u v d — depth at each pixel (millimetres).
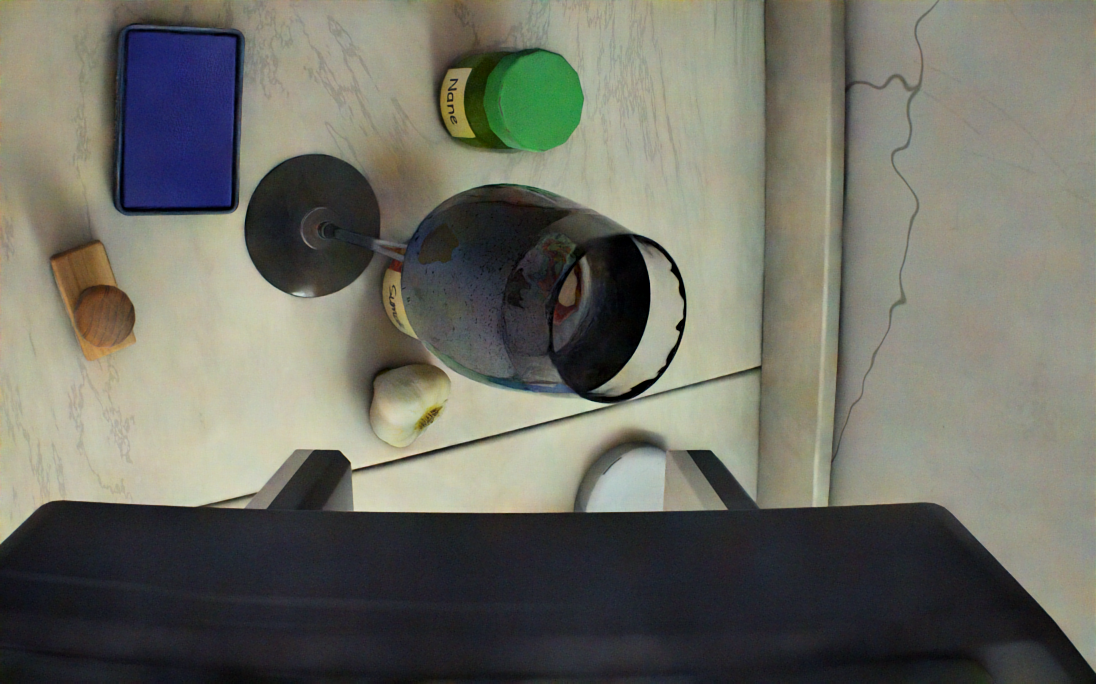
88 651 66
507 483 591
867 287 632
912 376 611
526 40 542
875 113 603
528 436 593
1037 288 522
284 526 85
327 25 475
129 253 440
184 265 456
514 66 466
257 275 479
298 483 131
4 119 394
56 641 66
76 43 406
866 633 69
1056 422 522
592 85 573
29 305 416
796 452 682
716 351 672
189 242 456
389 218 515
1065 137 491
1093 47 464
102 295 382
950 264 573
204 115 437
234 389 482
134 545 79
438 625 70
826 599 73
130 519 84
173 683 64
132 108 417
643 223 614
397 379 502
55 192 414
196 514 86
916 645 68
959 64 542
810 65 615
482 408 571
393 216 516
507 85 465
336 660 67
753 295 683
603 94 579
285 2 460
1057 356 517
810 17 607
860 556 80
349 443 525
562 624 70
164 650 66
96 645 66
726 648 68
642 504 640
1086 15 464
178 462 471
